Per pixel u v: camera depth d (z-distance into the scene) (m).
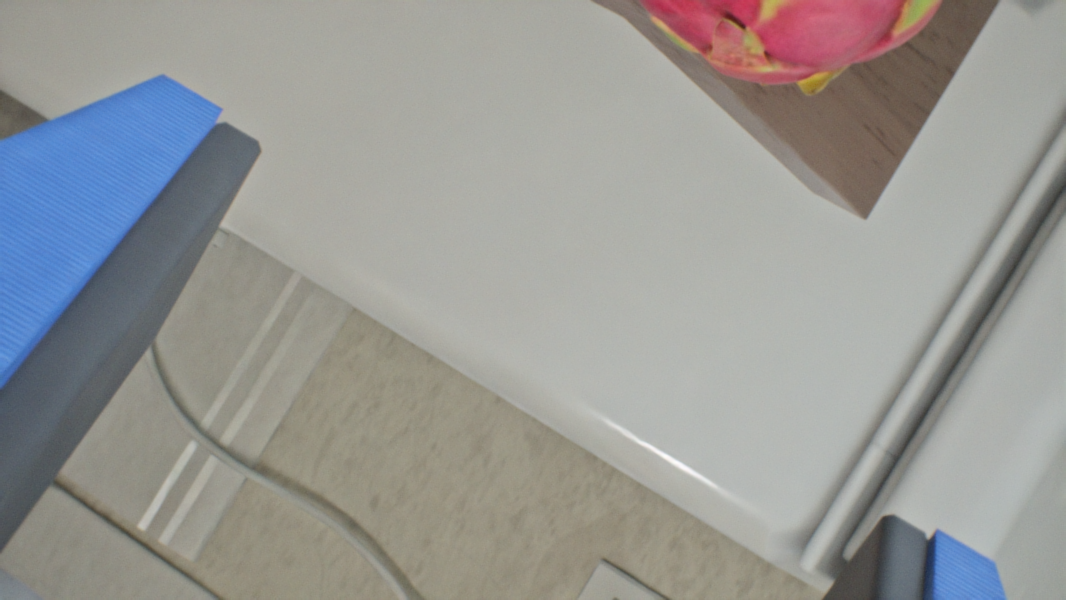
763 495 1.108
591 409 1.148
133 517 1.994
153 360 2.006
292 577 1.951
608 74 1.185
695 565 1.836
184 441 1.994
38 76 1.303
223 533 1.982
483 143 1.200
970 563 0.107
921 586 0.104
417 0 1.232
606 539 1.866
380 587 1.922
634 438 1.137
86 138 0.098
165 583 1.973
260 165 1.242
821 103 0.848
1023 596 1.127
